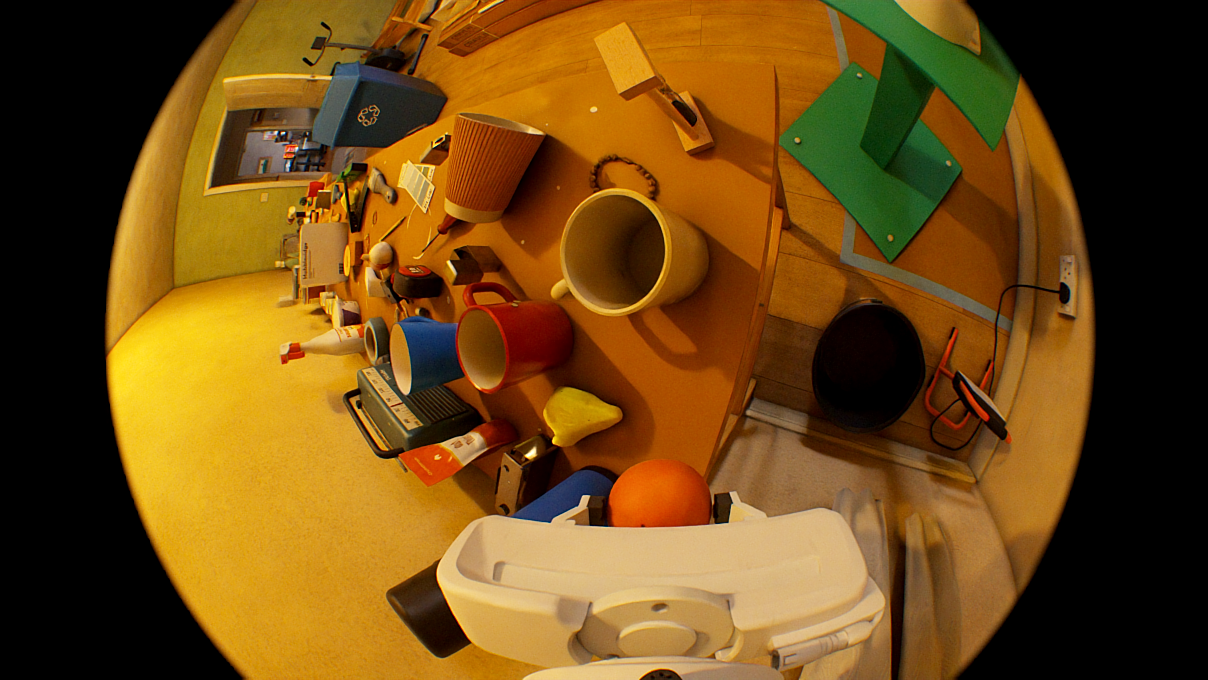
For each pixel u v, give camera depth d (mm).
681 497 175
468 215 327
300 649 92
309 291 940
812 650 57
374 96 1236
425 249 472
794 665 56
